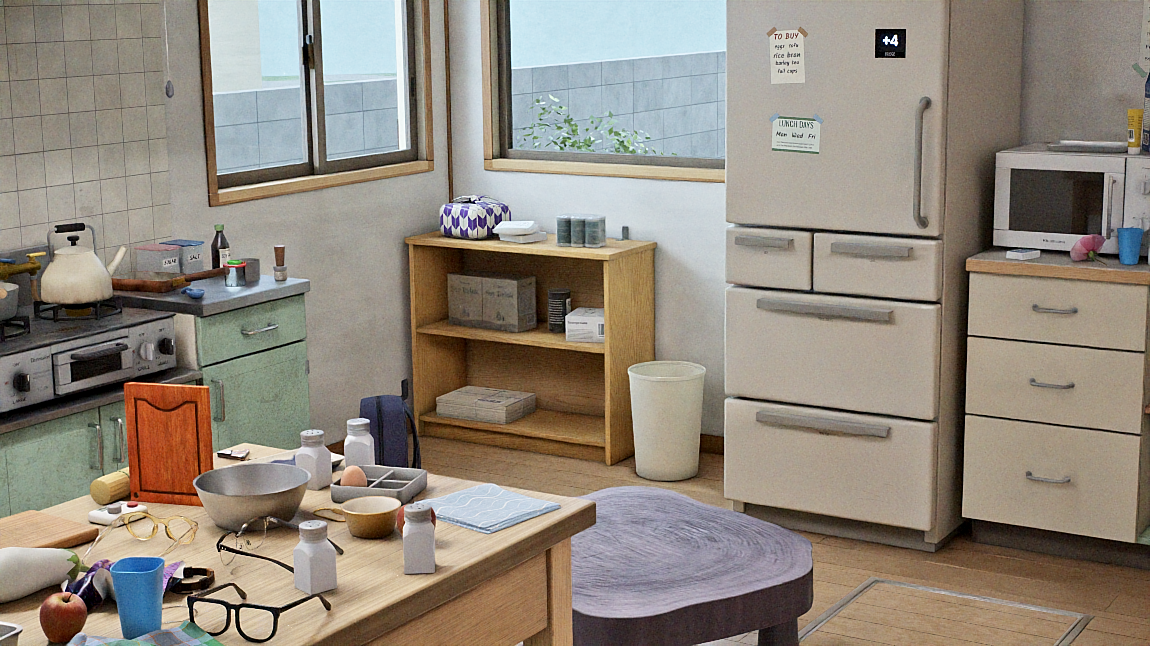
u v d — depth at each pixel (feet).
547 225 21.622
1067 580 16.354
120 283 16.664
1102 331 16.198
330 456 9.801
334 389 20.664
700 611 11.974
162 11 17.750
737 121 17.242
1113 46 17.649
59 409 14.579
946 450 17.115
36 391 14.489
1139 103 17.610
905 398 16.804
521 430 21.033
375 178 20.921
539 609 9.316
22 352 14.330
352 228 20.681
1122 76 17.653
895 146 16.421
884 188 16.550
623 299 20.326
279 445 17.096
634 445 20.044
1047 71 18.043
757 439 17.734
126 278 16.984
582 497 14.446
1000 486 16.983
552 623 9.391
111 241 17.404
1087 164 16.499
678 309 20.842
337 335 20.621
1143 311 15.968
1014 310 16.608
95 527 8.898
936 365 16.646
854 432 17.022
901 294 16.643
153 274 17.049
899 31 16.205
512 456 20.900
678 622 11.881
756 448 17.758
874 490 17.143
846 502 17.327
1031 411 16.690
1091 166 16.482
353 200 20.650
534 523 9.083
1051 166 16.682
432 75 21.761
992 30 17.164
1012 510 16.961
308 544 8.041
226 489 9.347
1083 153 16.687
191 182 18.323
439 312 21.996
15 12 16.137
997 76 17.420
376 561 8.513
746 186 17.312
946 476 17.185
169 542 8.846
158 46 17.712
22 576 7.937
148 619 7.473
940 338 16.737
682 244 20.662
